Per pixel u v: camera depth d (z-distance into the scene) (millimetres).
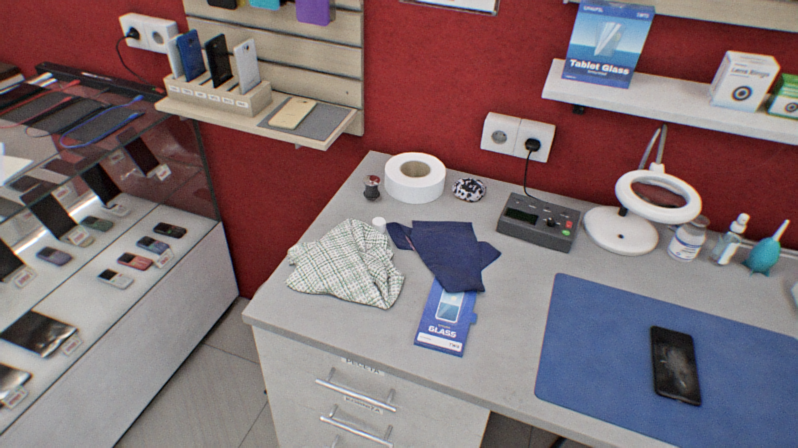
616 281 1078
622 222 1199
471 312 982
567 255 1136
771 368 920
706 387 884
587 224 1194
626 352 935
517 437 1735
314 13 1136
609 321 990
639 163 1189
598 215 1217
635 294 1047
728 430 824
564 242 1118
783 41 951
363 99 1353
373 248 1090
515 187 1331
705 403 860
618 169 1216
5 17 1667
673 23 996
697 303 1038
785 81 898
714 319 1003
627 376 895
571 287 1056
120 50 1570
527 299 1030
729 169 1124
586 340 952
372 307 999
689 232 1091
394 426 1064
